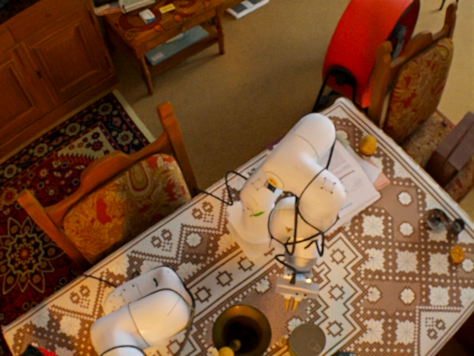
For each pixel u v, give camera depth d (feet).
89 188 3.610
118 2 7.025
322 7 9.149
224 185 4.073
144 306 2.061
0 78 6.122
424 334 3.289
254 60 8.299
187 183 4.431
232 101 7.778
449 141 4.605
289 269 3.074
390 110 4.637
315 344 3.054
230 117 7.592
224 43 8.575
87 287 3.600
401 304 3.449
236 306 3.080
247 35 8.684
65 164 7.177
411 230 3.794
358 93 6.246
